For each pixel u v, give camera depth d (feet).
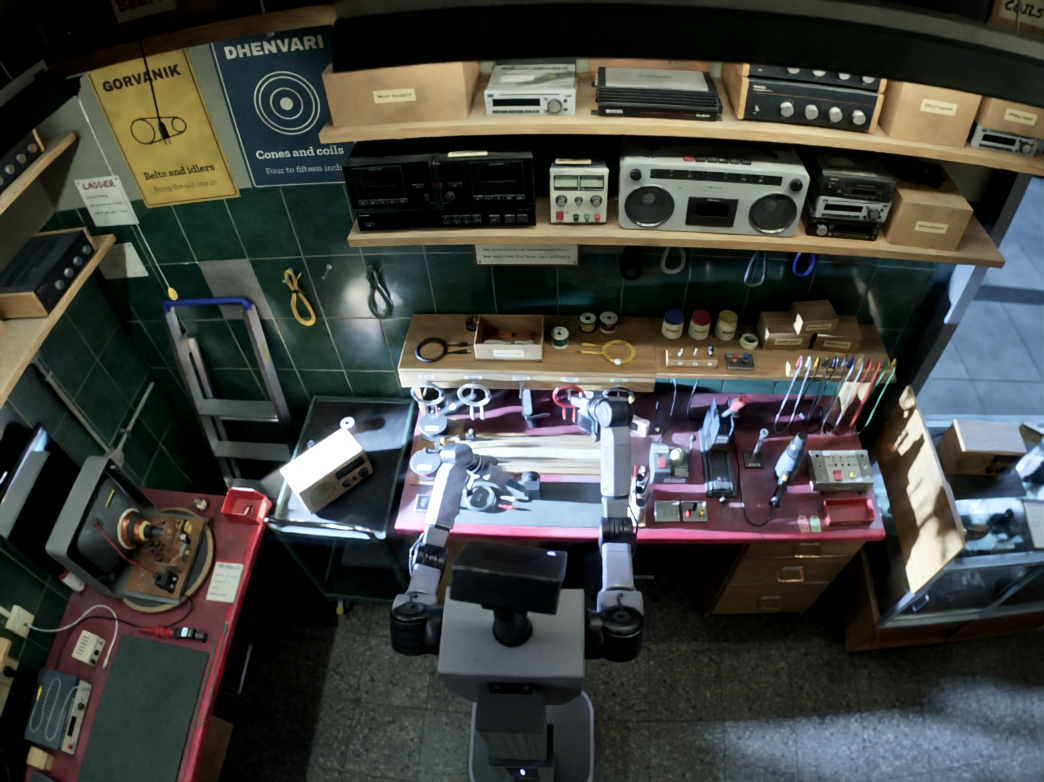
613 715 7.575
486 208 4.688
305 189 5.647
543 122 4.046
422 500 6.590
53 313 5.070
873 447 7.238
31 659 5.366
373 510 6.884
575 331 6.485
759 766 6.943
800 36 2.670
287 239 6.118
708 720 7.418
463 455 5.662
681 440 7.013
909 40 2.605
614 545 4.981
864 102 3.698
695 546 9.104
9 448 5.346
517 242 4.834
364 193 4.575
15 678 5.077
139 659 5.647
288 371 7.725
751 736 7.214
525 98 4.035
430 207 4.735
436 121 4.155
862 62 2.672
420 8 2.832
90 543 5.473
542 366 6.194
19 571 5.370
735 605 7.853
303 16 3.279
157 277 6.607
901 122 3.767
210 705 5.416
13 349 4.788
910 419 6.316
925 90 3.551
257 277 6.536
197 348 7.360
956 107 3.594
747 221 4.567
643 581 8.803
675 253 5.937
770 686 7.625
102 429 6.897
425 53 2.852
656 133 4.027
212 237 6.130
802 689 7.541
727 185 4.353
